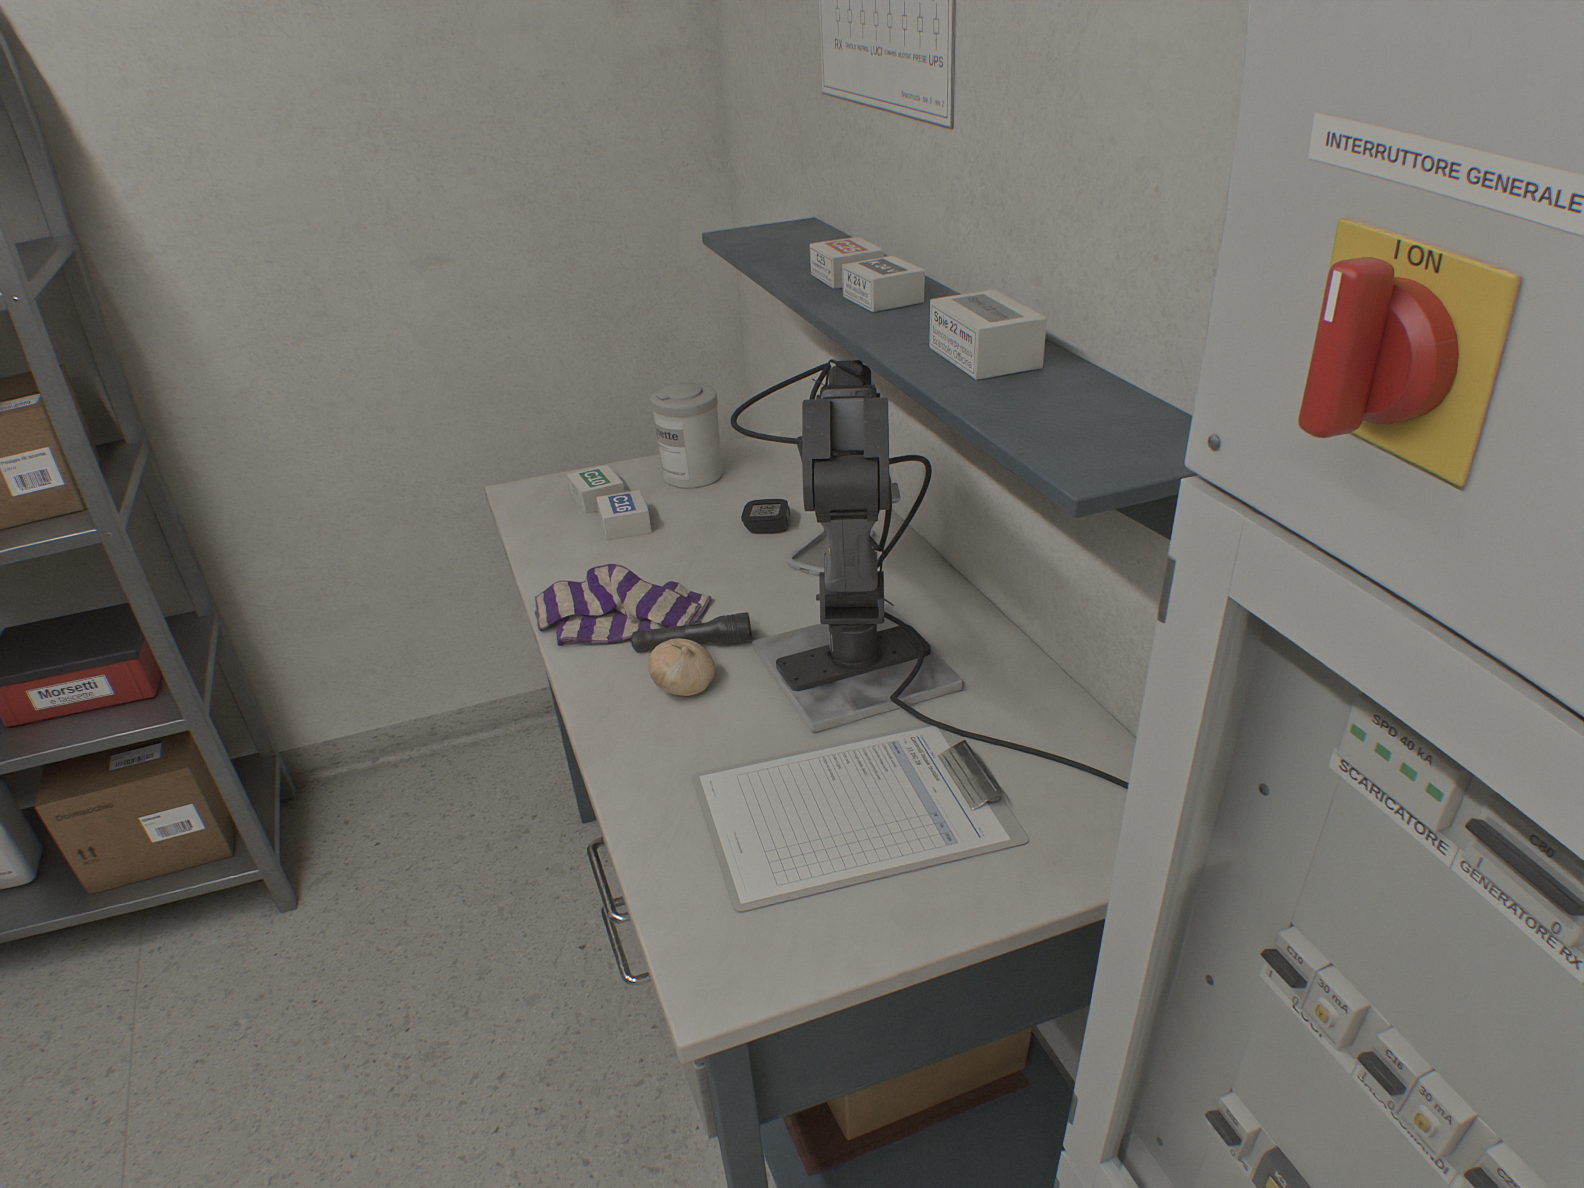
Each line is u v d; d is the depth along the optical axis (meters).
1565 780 0.404
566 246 2.188
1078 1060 1.718
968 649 1.488
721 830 1.211
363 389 2.199
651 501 1.921
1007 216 1.292
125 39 1.726
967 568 1.638
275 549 2.312
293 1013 2.052
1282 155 0.461
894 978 1.044
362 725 2.618
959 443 1.558
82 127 1.773
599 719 1.398
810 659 1.442
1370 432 0.453
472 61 1.950
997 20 1.200
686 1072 1.240
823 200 1.799
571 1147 1.801
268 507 2.259
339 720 2.588
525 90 2.009
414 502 2.364
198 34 1.764
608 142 2.110
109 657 1.944
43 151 1.719
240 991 2.099
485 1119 1.851
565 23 1.969
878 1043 1.206
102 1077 1.923
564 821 2.469
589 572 1.624
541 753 2.677
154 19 1.727
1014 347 1.170
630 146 2.128
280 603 2.380
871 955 1.061
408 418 2.262
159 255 1.934
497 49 1.954
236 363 2.086
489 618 2.581
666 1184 1.739
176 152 1.853
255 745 2.545
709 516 1.862
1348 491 0.478
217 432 2.142
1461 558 0.429
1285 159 0.460
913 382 1.184
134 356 2.010
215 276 1.990
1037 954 1.221
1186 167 0.987
